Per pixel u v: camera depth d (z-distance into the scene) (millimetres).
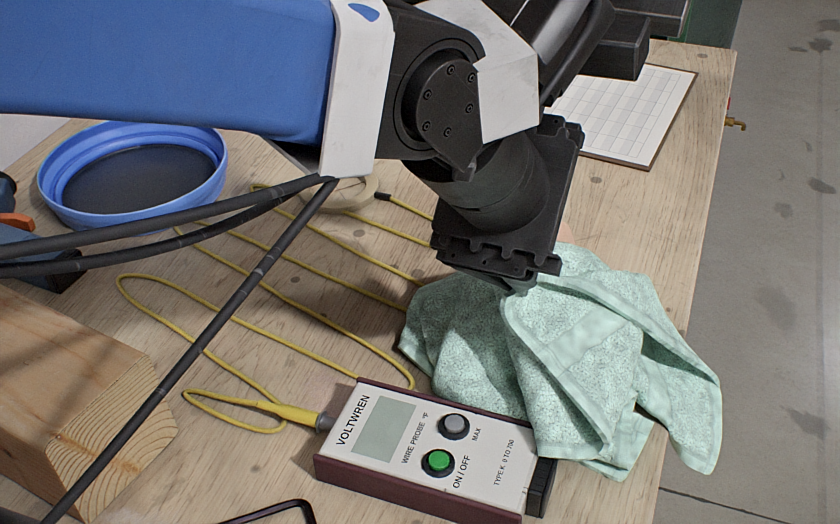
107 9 235
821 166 2418
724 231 2197
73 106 242
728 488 1599
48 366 536
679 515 1556
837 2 3277
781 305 1980
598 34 402
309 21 282
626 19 473
